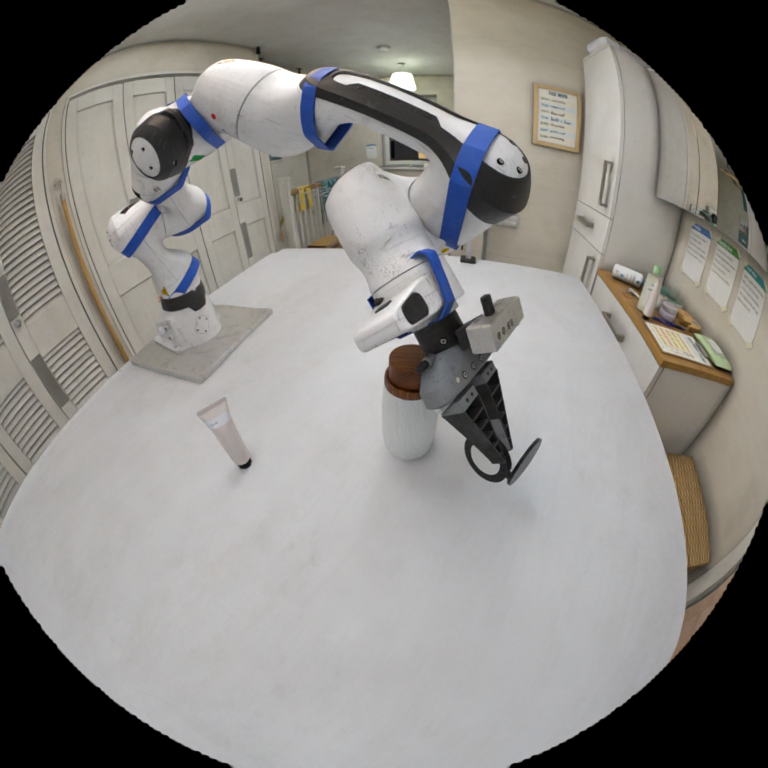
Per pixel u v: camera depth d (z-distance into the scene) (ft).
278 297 3.010
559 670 0.639
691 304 2.238
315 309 2.744
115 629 0.730
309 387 1.946
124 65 1.981
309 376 2.029
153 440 1.631
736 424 1.342
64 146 2.024
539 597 0.907
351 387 1.927
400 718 0.605
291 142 0.879
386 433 1.425
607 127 2.261
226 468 1.486
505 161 0.684
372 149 11.607
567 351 2.096
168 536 1.165
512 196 0.740
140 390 2.011
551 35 2.064
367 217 0.872
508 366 1.999
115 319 4.172
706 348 1.730
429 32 4.414
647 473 1.226
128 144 3.235
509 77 3.009
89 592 0.832
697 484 1.685
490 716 0.555
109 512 1.218
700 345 1.792
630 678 0.429
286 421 1.733
